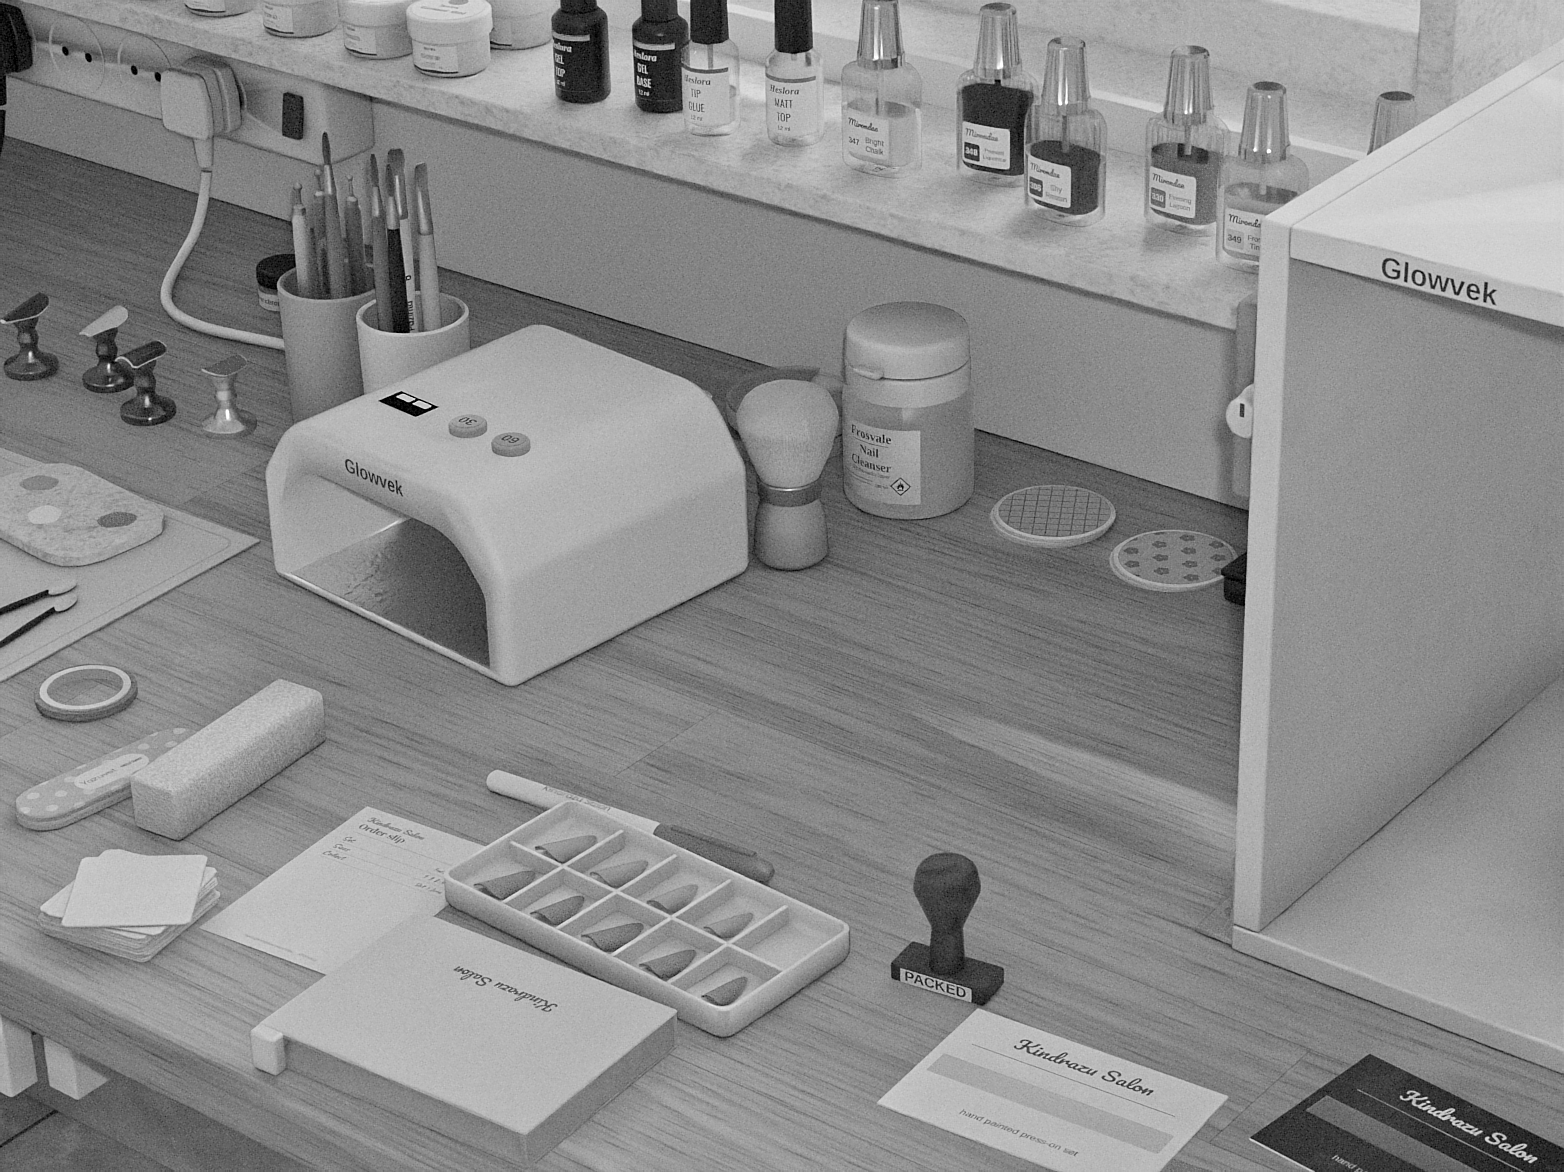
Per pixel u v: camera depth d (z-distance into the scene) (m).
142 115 2.122
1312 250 1.257
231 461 1.805
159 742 1.550
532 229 1.958
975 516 1.734
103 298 1.988
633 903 1.424
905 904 1.439
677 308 1.913
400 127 1.991
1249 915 1.392
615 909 1.431
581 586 1.606
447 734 1.565
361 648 1.634
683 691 1.593
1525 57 1.480
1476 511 1.447
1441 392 1.392
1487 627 1.486
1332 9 1.710
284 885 1.461
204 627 1.654
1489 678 1.502
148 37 2.029
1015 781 1.520
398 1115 1.324
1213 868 1.457
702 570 1.662
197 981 1.403
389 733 1.566
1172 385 1.730
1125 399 1.751
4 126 2.116
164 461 1.807
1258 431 1.301
